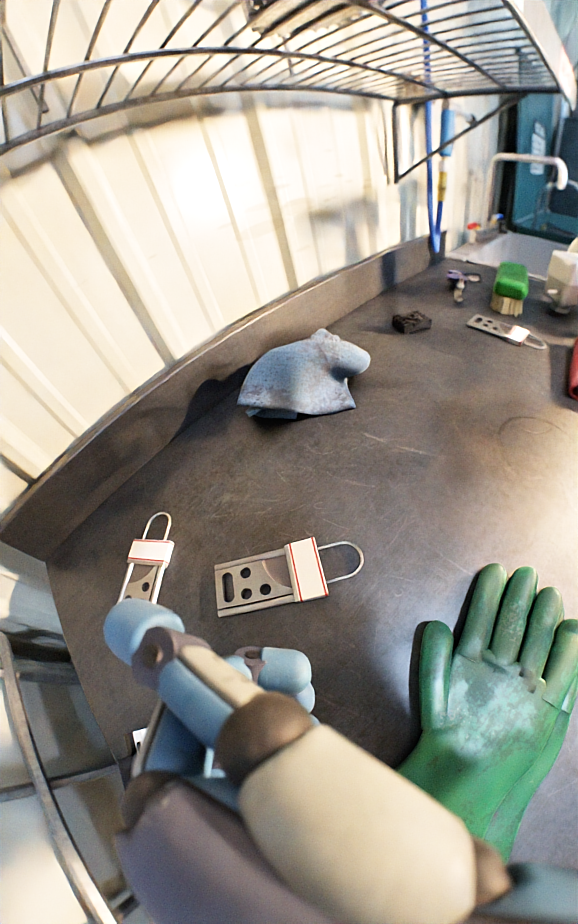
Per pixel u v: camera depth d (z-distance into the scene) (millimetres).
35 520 273
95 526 316
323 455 295
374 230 456
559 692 122
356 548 228
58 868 115
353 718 162
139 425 320
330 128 280
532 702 125
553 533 193
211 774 61
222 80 167
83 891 102
